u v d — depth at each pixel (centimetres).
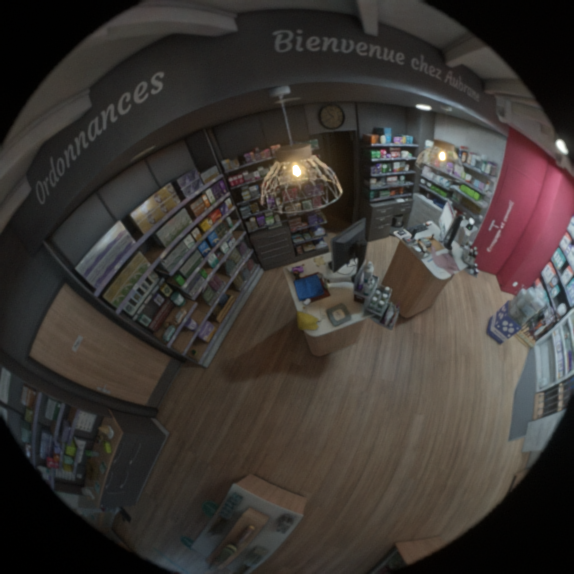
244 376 212.1
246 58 36.8
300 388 190.0
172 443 154.9
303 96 96.0
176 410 188.8
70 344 89.6
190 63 31.8
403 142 186.7
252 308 279.7
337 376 189.7
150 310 177.0
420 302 179.3
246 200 227.2
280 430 161.0
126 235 112.4
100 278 96.7
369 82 49.0
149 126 47.4
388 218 282.3
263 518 60.5
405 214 295.0
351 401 166.7
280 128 188.9
